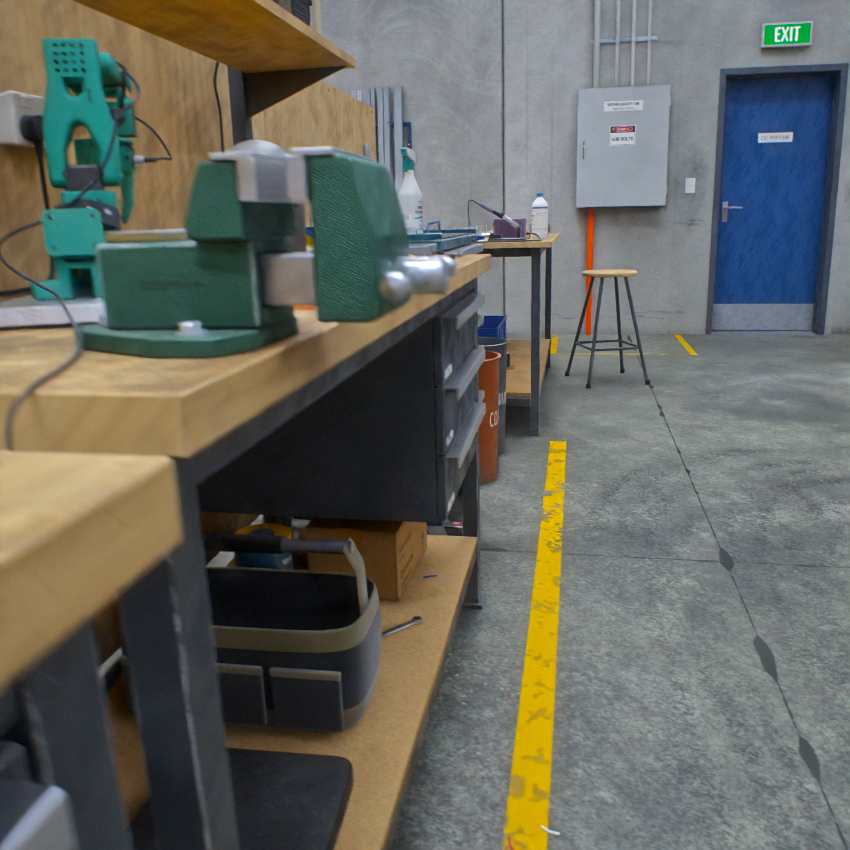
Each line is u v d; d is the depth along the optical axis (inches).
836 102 227.36
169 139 63.16
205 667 19.21
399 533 63.38
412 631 59.14
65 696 10.74
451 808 51.53
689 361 204.72
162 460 11.11
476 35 239.86
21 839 8.54
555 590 81.49
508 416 153.41
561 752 56.68
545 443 134.48
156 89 60.93
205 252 20.11
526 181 248.44
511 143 246.28
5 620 7.94
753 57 226.80
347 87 251.36
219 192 19.06
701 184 238.71
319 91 99.70
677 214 242.32
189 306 20.59
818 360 201.46
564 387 177.83
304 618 54.36
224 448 20.41
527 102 242.17
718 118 232.52
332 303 19.25
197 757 18.89
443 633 58.72
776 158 236.64
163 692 18.49
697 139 235.60
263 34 55.52
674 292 248.60
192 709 18.58
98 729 11.53
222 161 18.87
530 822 50.05
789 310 247.34
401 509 57.34
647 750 56.54
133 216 58.30
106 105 30.00
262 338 20.59
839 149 228.32
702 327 249.74
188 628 18.31
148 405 15.65
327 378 28.89
